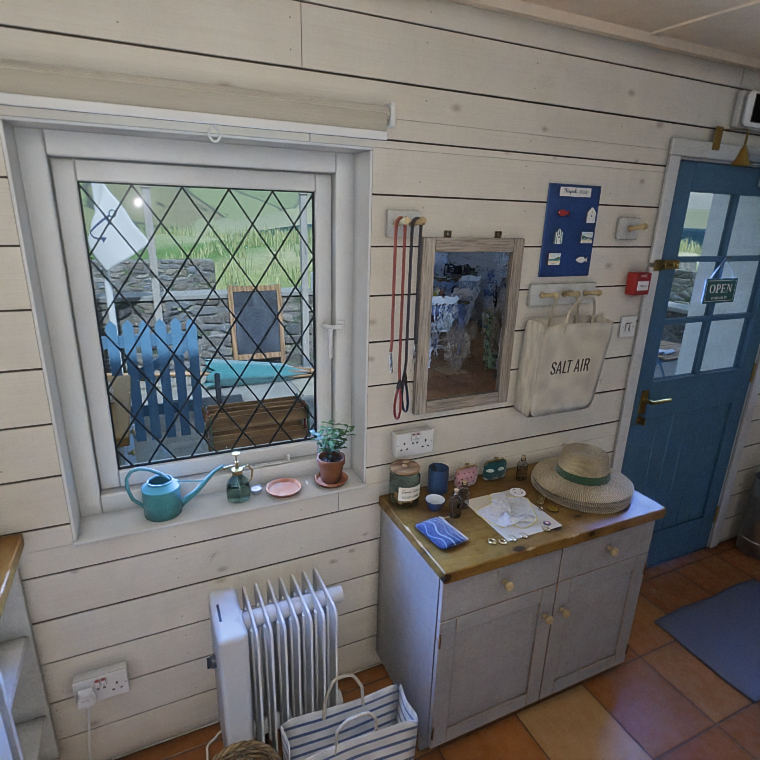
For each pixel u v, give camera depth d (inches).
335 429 71.96
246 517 65.26
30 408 51.61
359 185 62.08
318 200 63.85
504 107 63.64
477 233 67.24
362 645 80.18
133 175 54.98
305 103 51.87
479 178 65.03
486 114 62.92
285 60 52.07
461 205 65.08
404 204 61.86
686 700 78.35
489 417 77.39
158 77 48.08
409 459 73.70
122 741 67.25
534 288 72.90
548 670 72.84
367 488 71.81
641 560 74.57
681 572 107.04
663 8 59.78
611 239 77.19
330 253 66.44
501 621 65.66
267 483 70.55
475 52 60.06
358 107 54.17
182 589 64.47
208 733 71.34
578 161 70.57
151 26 46.74
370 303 63.78
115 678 62.52
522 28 61.60
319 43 52.91
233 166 57.67
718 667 83.98
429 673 64.42
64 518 56.07
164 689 67.60
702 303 89.75
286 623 65.60
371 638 80.55
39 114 45.25
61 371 56.35
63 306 54.64
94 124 47.08
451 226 65.36
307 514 68.94
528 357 74.61
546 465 78.56
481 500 72.11
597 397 86.08
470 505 70.78
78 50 45.11
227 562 66.01
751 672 83.29
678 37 69.50
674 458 101.20
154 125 49.02
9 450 51.93
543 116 66.29
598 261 77.39
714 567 108.91
